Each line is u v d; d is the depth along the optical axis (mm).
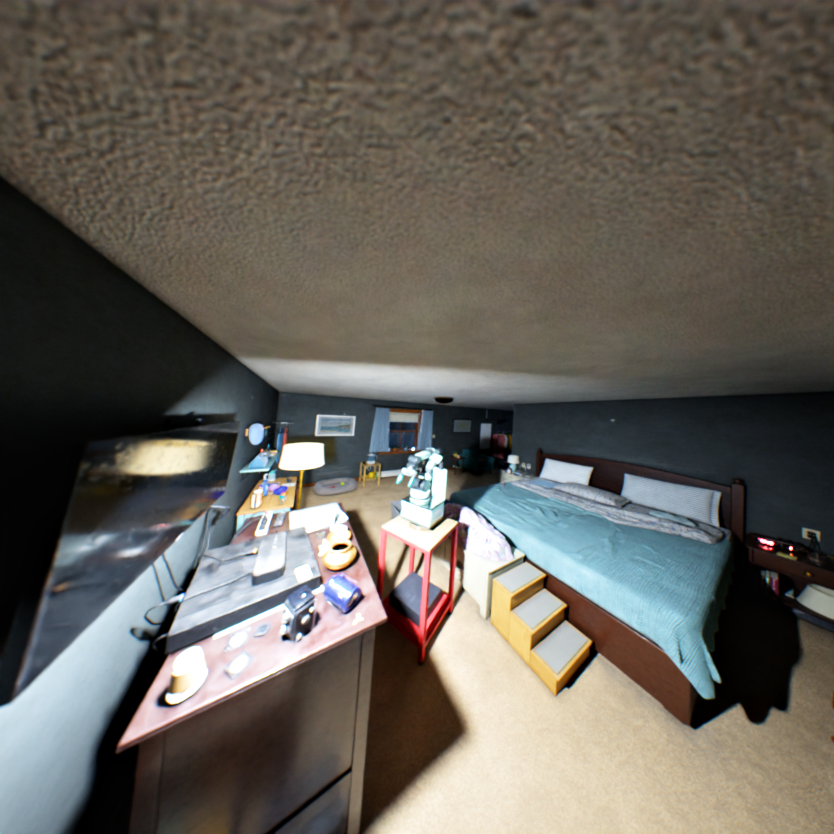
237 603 670
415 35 192
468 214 357
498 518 2002
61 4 184
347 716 674
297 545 974
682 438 2350
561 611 1380
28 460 391
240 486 1833
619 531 1852
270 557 823
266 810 567
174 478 658
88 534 403
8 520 342
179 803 483
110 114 252
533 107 233
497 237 400
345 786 666
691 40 188
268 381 2491
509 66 206
